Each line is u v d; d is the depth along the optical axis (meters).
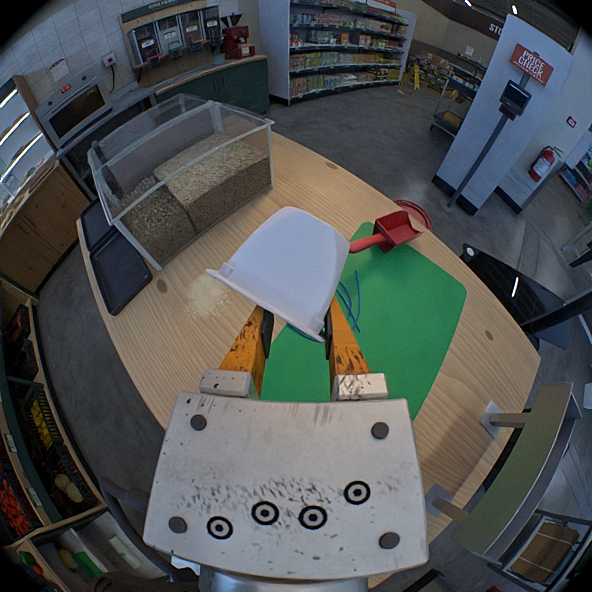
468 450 0.338
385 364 0.406
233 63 1.329
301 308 0.132
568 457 0.787
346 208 0.542
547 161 1.013
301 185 0.568
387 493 0.050
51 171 0.821
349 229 0.518
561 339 0.857
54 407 0.880
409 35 1.931
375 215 0.538
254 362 0.108
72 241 1.390
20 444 0.391
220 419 0.071
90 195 1.308
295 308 0.131
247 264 0.132
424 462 0.337
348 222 0.526
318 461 0.061
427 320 0.438
